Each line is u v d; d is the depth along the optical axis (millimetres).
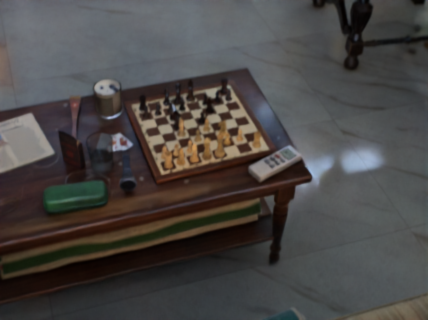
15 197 1706
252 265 2124
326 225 2253
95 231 1772
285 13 3249
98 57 2948
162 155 1846
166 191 1775
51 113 2003
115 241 1925
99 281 1924
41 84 2797
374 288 2068
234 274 2097
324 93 2788
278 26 3162
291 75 2876
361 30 2769
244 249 2171
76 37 3061
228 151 1876
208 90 2081
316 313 1997
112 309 1994
